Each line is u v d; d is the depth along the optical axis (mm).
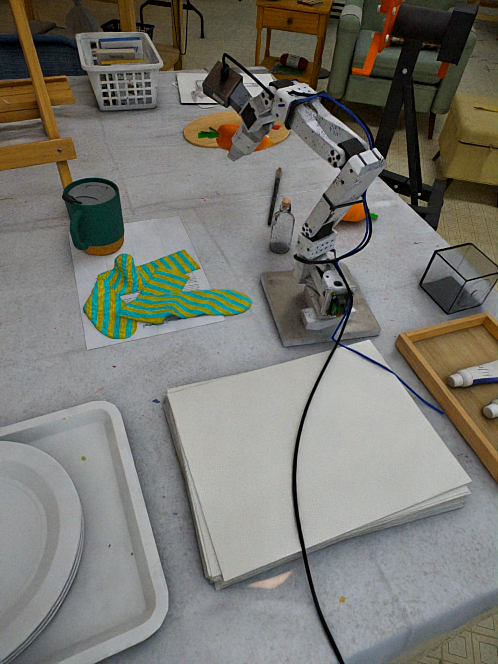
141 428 562
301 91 569
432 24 1614
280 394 580
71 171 964
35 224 830
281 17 2713
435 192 2145
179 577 452
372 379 606
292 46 4026
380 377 609
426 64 2584
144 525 464
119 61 1124
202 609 435
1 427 550
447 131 2435
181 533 481
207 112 1215
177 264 774
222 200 926
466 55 2499
